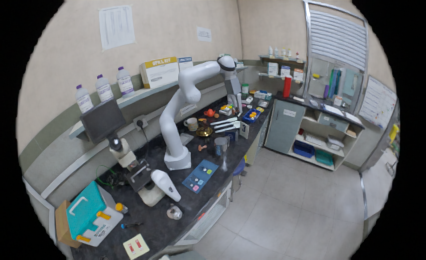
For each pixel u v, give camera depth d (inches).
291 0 20.22
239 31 48.89
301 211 30.87
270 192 44.19
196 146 30.05
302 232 22.52
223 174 21.89
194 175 22.19
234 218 37.29
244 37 51.27
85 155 14.88
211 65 17.22
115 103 10.84
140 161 19.91
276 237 25.52
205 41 34.20
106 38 11.98
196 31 29.41
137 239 10.29
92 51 10.95
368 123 18.71
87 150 15.66
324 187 34.87
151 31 19.24
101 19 8.38
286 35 36.13
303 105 39.74
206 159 25.87
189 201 17.47
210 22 31.83
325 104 38.39
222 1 30.38
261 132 47.38
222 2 30.70
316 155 49.05
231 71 19.16
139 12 13.97
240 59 58.64
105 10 7.60
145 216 14.45
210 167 23.61
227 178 21.00
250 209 39.47
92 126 8.71
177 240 13.75
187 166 24.31
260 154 66.06
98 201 10.23
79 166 13.48
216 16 32.47
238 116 40.89
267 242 24.93
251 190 47.45
